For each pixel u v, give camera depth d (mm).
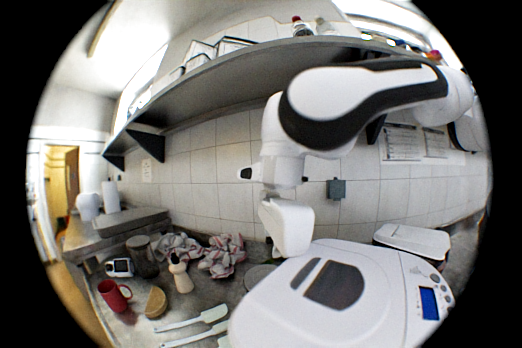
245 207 635
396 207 406
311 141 116
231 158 643
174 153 778
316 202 533
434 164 299
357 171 470
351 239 485
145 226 598
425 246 109
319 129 101
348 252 158
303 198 549
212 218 703
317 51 238
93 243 263
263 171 220
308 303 87
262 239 618
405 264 88
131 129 588
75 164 923
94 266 464
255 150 603
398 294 54
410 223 371
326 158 199
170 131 736
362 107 80
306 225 164
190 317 227
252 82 408
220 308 282
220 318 246
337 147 115
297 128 116
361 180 466
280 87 443
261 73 358
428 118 79
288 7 456
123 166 1128
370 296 70
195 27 739
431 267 55
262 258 582
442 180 276
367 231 459
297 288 111
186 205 765
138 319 142
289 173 208
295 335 55
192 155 724
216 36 647
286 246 156
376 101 75
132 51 726
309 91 94
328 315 67
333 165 503
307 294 99
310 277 124
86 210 425
